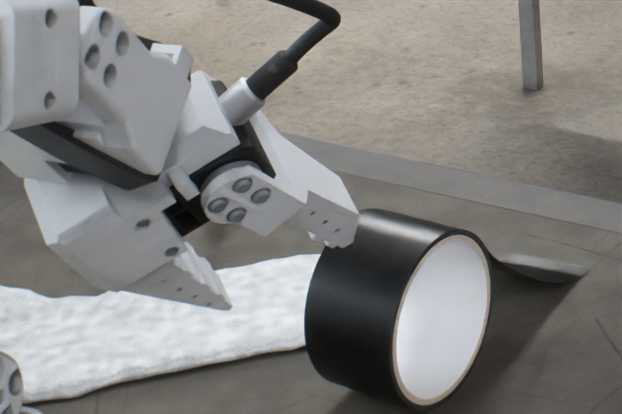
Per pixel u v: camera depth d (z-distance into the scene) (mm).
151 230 499
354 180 823
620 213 790
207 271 565
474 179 834
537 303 703
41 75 405
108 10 434
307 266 731
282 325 685
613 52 2590
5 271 755
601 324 684
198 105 495
